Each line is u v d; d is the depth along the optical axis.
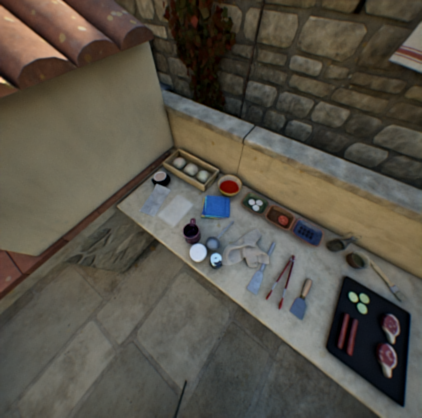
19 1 0.509
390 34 1.067
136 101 0.826
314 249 0.871
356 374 0.624
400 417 0.568
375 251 0.843
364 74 1.258
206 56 1.787
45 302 1.506
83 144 0.728
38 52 0.453
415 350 0.658
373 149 1.569
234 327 1.397
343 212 0.785
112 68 0.670
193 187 1.092
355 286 0.777
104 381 1.235
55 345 1.347
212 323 1.413
